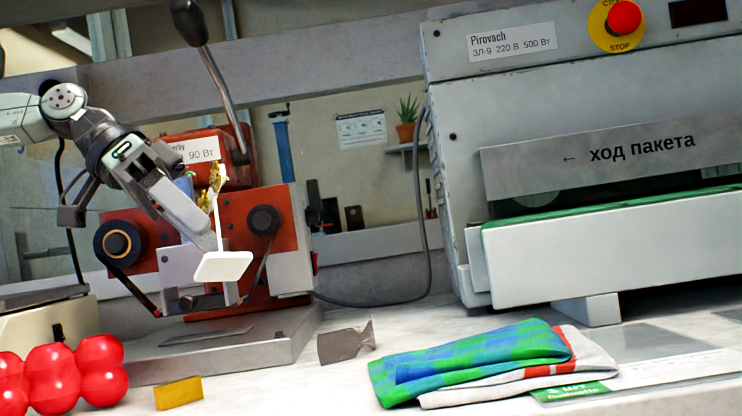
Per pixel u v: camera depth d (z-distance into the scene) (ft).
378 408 1.662
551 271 2.227
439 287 3.891
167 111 3.676
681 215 2.212
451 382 1.616
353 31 3.640
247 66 3.661
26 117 2.113
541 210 2.960
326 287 3.915
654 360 1.672
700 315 2.166
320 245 3.890
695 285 2.760
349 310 3.691
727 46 2.932
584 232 2.223
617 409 1.442
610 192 2.797
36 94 3.550
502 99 2.966
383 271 3.903
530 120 2.962
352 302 3.909
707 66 2.935
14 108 2.127
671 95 2.940
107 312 3.961
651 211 2.216
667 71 2.941
